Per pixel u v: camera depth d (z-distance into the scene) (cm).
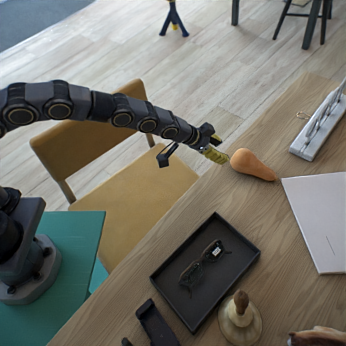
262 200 87.0
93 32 286.2
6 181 193.7
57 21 302.1
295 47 243.1
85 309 75.6
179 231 84.0
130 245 112.0
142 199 122.4
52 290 94.0
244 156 88.5
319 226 80.6
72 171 114.9
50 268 93.1
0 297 90.3
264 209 85.4
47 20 304.7
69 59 264.4
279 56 238.8
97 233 102.5
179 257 79.6
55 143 103.5
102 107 59.8
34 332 88.5
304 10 271.1
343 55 231.5
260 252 78.9
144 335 71.3
